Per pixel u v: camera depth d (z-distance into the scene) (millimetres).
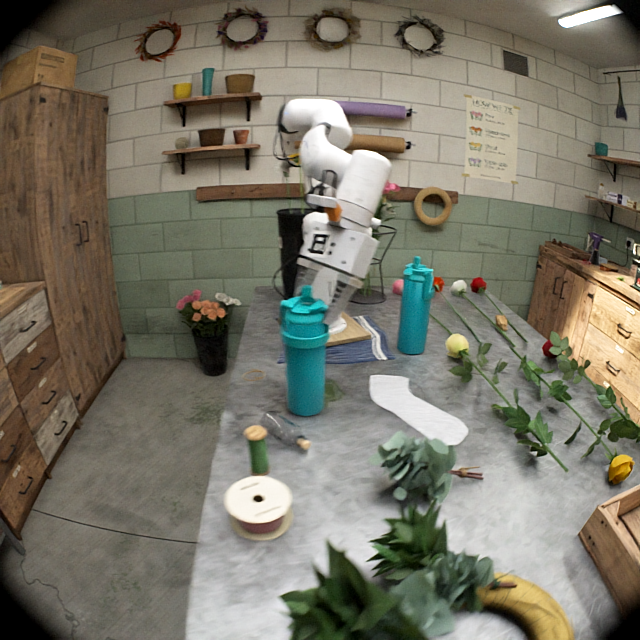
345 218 647
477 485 559
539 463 591
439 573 331
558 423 694
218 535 464
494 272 2693
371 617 269
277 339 1045
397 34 1943
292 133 885
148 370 2556
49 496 1352
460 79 2125
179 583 1114
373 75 2099
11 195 1352
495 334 1104
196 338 2415
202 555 427
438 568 346
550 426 687
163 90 2002
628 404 1641
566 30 1566
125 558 1164
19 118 1200
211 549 439
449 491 553
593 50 1702
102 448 1761
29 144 1272
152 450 1814
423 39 1999
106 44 1773
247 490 499
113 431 1907
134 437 1888
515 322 1194
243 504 474
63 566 1019
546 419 710
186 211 2348
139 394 2275
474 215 2516
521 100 2187
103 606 913
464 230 2553
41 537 1112
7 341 1224
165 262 2464
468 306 1316
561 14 1362
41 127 1287
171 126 2112
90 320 2077
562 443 633
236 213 2389
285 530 482
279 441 667
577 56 1954
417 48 2027
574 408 737
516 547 430
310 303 694
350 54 2030
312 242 700
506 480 563
